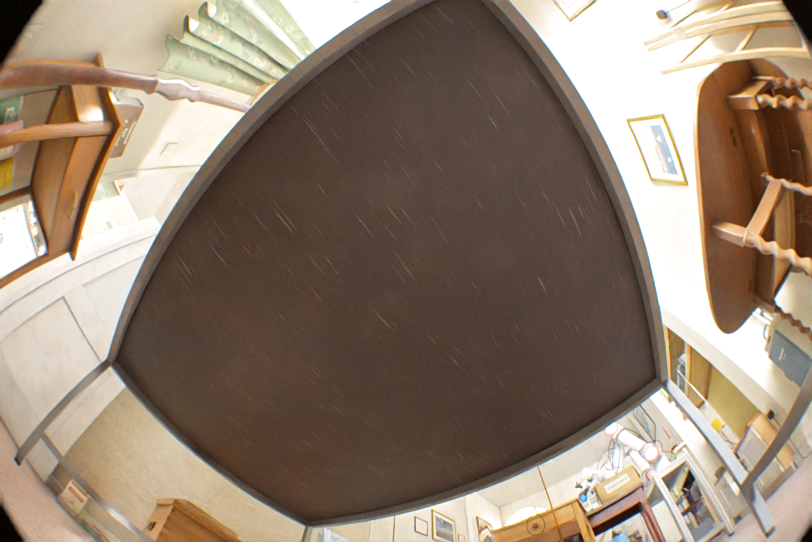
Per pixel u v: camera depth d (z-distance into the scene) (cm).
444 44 39.6
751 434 60.7
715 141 41.3
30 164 24.7
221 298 58.9
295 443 77.6
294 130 45.8
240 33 57.7
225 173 48.3
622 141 149.7
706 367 151.1
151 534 55.6
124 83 25.5
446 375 65.3
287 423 73.9
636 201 176.3
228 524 114.3
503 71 41.2
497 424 72.1
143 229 161.7
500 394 67.7
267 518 141.3
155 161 102.6
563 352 63.0
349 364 64.6
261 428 75.9
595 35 99.2
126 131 46.2
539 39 35.5
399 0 33.6
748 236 37.0
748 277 55.6
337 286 57.3
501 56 40.0
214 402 73.0
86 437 67.0
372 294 57.8
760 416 60.0
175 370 69.1
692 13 31.1
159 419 76.8
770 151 36.4
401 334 61.2
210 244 54.0
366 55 40.5
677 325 145.7
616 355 63.7
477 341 61.7
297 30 83.7
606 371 65.7
